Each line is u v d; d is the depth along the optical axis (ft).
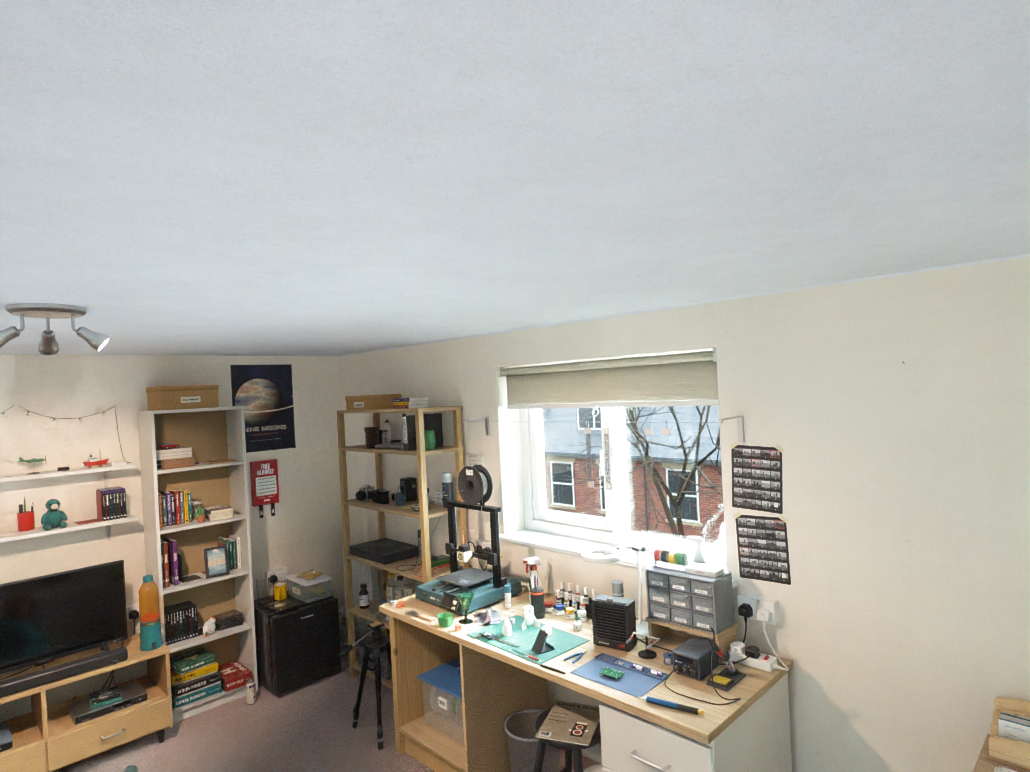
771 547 7.679
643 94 2.238
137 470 12.072
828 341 7.122
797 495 7.434
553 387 10.374
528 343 10.530
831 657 7.224
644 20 1.782
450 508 10.825
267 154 2.612
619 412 9.934
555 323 10.050
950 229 4.660
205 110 2.194
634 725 6.749
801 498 7.402
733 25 1.829
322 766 9.973
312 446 14.656
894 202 3.837
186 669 11.763
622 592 8.985
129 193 3.002
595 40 1.872
